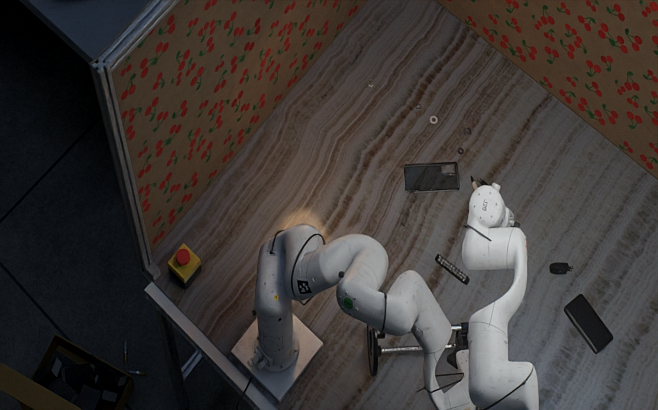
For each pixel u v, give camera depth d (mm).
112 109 2698
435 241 3304
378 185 3383
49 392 3687
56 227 4339
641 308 3214
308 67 3549
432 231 3318
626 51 3168
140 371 4091
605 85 3316
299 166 3411
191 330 3187
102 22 3852
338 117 3485
